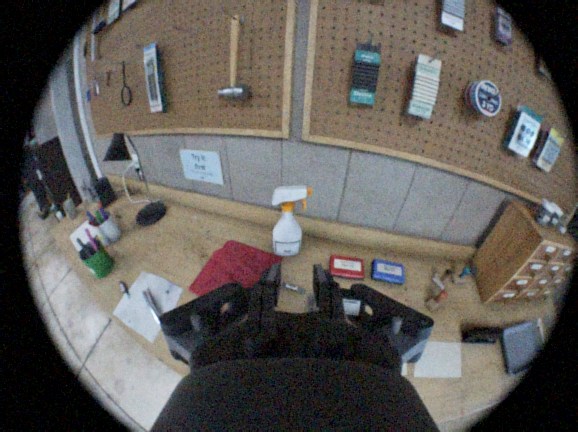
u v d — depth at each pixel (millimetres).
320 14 287
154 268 469
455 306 404
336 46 326
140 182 753
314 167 539
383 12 250
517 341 233
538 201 322
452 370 254
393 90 351
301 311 425
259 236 628
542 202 251
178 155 637
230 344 60
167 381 681
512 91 226
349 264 527
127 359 689
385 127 404
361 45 286
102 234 468
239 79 415
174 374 738
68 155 1067
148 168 727
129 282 407
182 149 609
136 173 777
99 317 839
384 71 332
